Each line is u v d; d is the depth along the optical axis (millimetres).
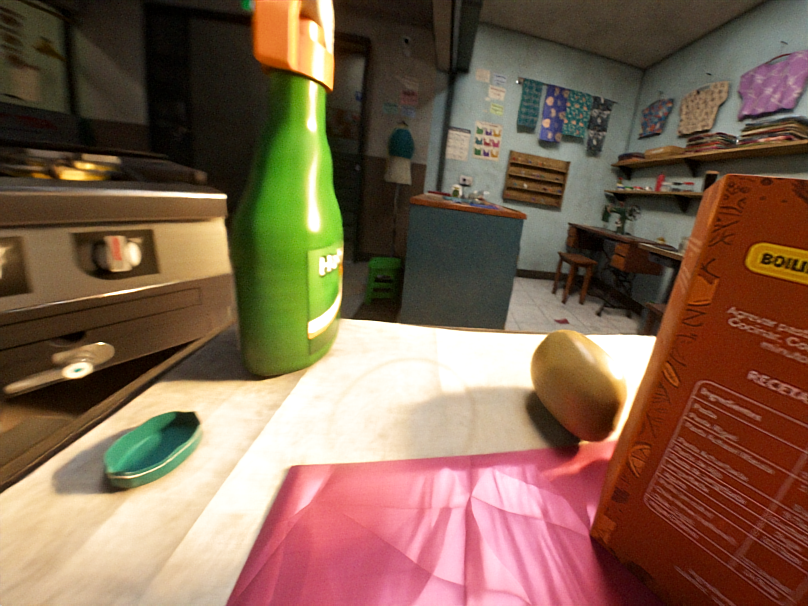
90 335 314
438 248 1198
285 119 114
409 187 2379
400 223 2447
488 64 2217
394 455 93
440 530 72
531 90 2229
